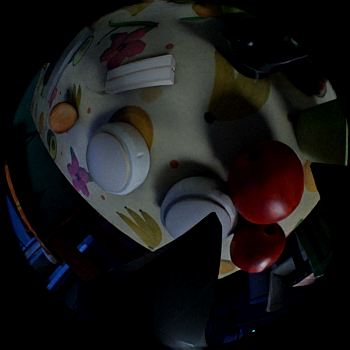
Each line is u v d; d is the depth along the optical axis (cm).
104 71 11.0
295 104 7.8
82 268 25.2
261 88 8.5
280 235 8.5
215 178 12.9
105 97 12.4
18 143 22.1
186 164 13.1
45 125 18.1
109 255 194.2
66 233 114.2
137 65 8.9
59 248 23.6
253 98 9.2
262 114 9.5
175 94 10.9
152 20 6.7
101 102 12.7
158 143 13.0
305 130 6.8
